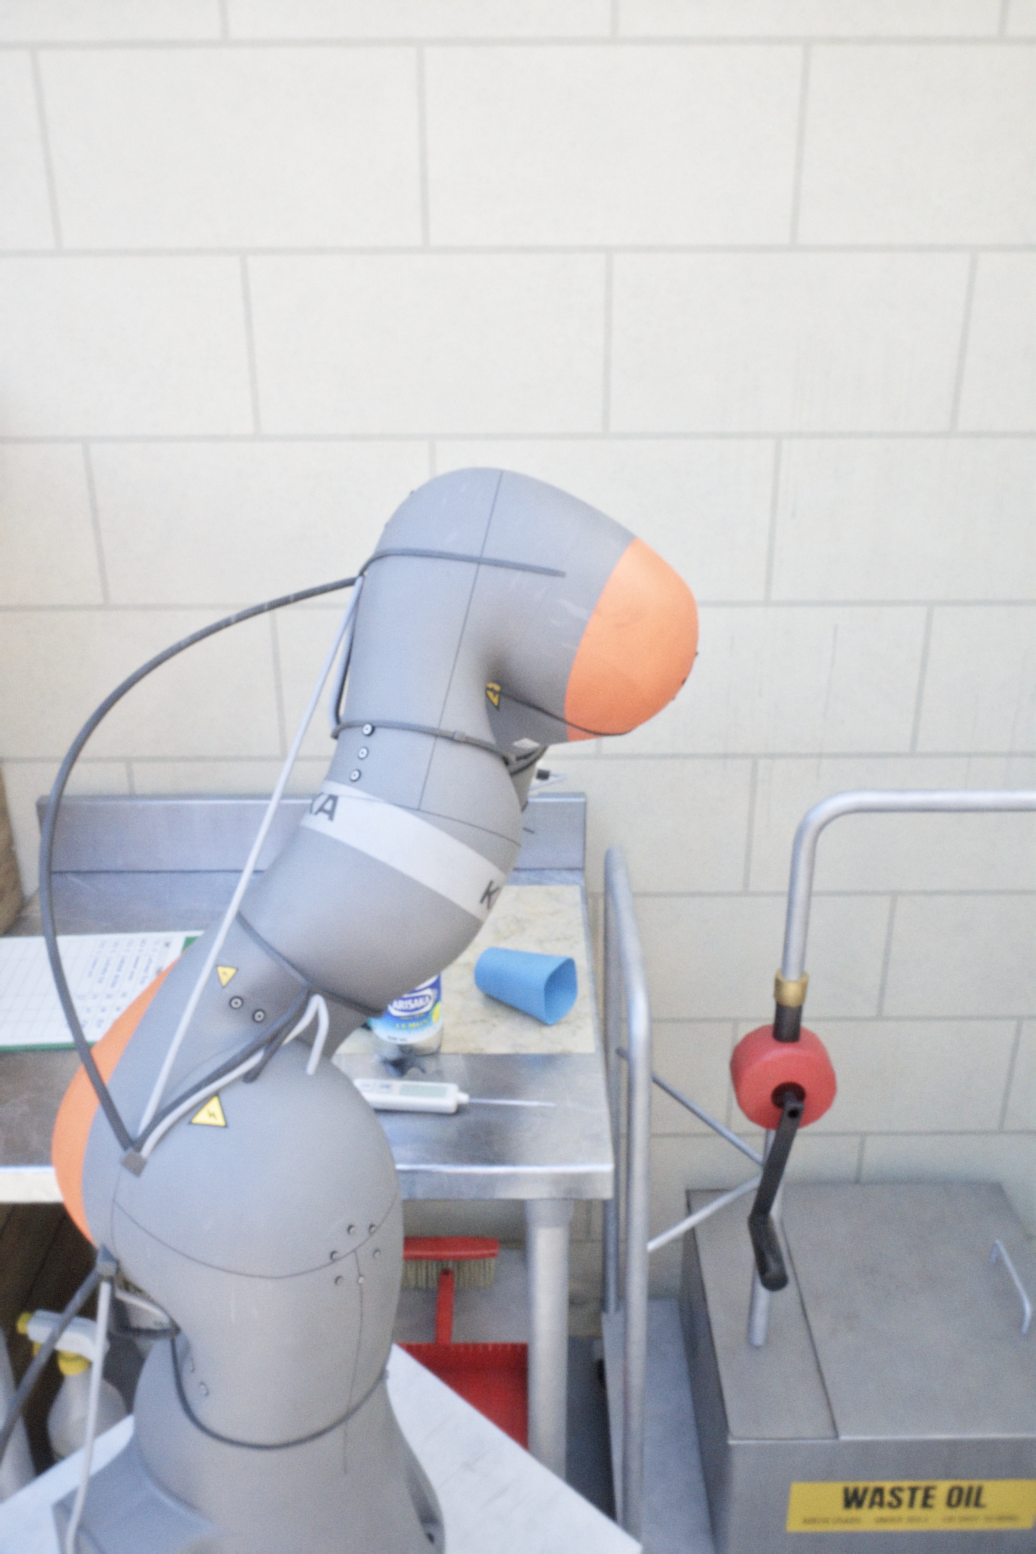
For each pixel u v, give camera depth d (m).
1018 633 1.627
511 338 1.483
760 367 1.497
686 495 1.556
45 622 1.617
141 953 1.502
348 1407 0.807
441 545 0.824
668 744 1.686
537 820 1.668
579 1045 1.341
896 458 1.539
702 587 1.602
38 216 1.429
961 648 1.634
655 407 1.514
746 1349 1.642
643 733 1.679
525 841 1.680
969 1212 1.854
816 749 1.689
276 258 1.448
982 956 1.816
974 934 1.802
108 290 1.461
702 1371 1.733
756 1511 1.567
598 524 0.844
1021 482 1.551
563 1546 0.962
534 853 1.687
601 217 1.432
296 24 1.355
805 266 1.453
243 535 1.574
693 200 1.425
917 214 1.431
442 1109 1.237
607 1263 1.929
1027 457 1.539
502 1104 1.255
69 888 1.656
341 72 1.374
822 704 1.664
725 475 1.546
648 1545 1.627
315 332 1.480
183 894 1.640
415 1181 1.177
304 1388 0.761
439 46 1.364
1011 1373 1.597
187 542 1.577
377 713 0.812
